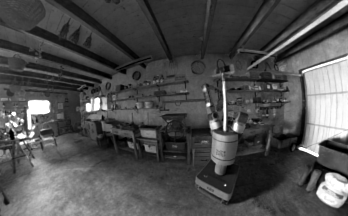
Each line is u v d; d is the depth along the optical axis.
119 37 1.066
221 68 0.818
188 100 1.939
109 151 1.848
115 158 1.579
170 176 1.176
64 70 1.270
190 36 1.255
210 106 1.027
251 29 0.688
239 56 1.574
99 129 2.288
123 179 1.003
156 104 2.163
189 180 1.051
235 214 0.361
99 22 0.635
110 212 0.414
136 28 0.968
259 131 1.098
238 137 0.706
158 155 1.584
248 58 1.504
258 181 0.621
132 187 0.875
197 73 1.819
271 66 1.297
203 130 1.686
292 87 0.912
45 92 1.500
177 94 1.881
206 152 1.354
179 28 1.065
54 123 1.761
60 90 2.284
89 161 1.213
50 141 1.302
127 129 1.723
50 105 1.779
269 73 1.178
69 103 2.844
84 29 0.617
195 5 0.628
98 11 0.476
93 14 0.481
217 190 0.599
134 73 2.299
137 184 0.951
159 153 1.758
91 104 3.104
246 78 1.369
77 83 2.173
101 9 0.470
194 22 0.922
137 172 1.236
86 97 2.933
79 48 0.868
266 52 0.959
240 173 0.918
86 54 1.049
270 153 1.030
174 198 0.739
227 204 0.510
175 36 1.263
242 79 1.461
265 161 0.907
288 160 0.601
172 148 1.599
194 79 1.909
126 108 2.292
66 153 1.146
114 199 0.600
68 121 2.608
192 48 1.638
